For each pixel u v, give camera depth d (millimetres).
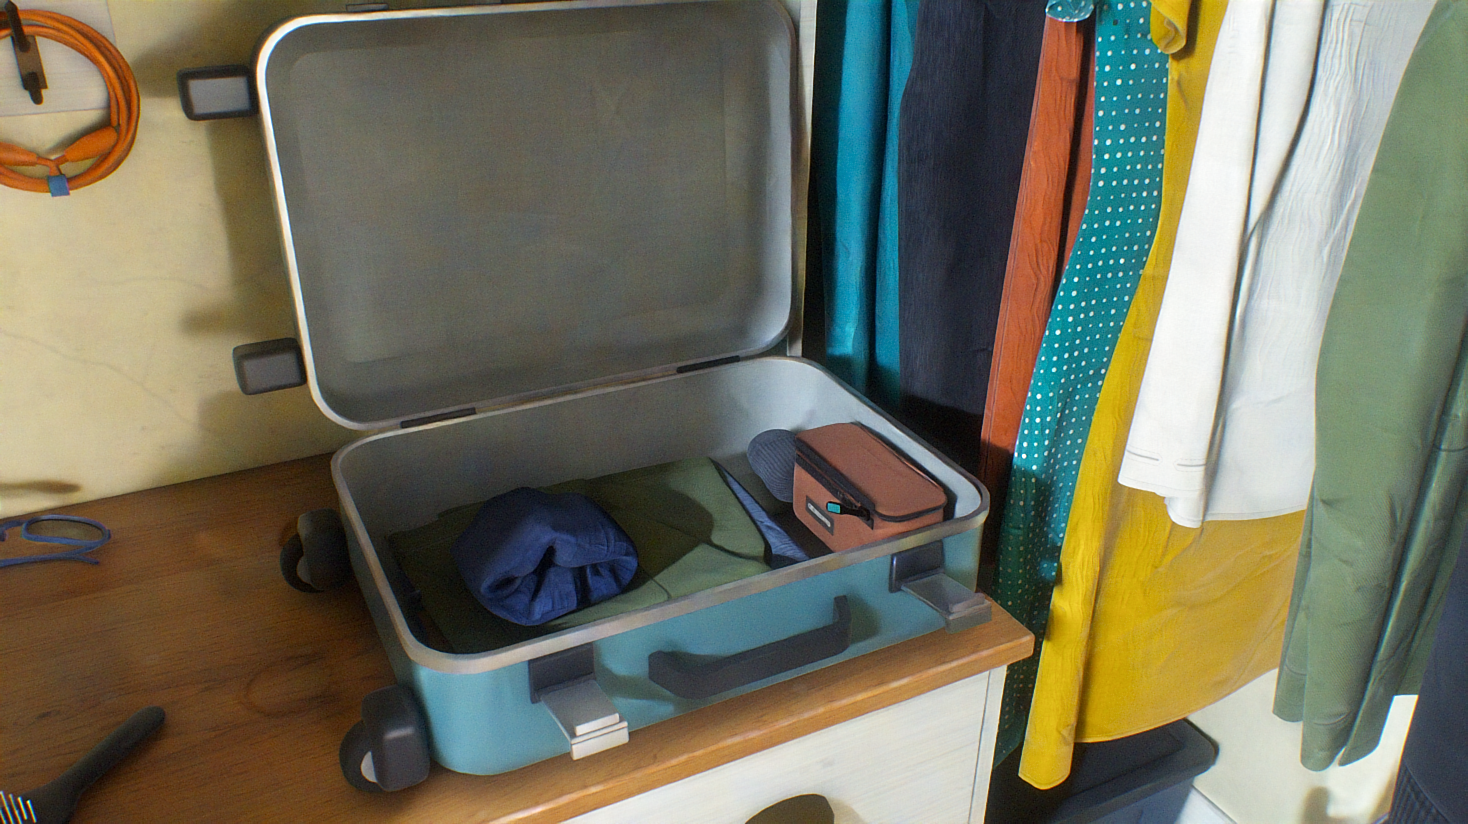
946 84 1141
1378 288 745
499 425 1129
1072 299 1090
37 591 1071
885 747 1029
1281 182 882
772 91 1191
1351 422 774
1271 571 1256
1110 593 1173
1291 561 1269
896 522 996
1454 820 780
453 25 1074
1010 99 1202
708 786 945
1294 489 1047
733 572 978
